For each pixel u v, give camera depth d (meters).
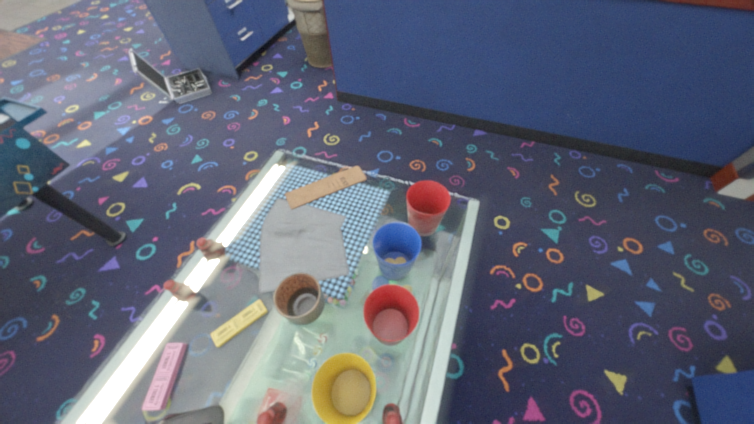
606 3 1.452
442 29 1.794
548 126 2.059
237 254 0.645
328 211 0.708
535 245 1.682
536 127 2.095
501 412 1.229
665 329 1.411
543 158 2.083
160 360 0.513
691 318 1.439
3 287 1.576
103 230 1.620
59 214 1.852
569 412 1.226
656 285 1.537
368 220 0.692
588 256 1.638
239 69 2.760
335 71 2.287
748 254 1.633
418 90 2.176
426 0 1.701
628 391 1.267
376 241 0.566
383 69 2.137
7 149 1.143
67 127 2.349
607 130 1.944
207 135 2.271
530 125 2.099
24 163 1.199
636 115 1.812
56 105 2.523
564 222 1.770
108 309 1.500
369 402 0.448
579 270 1.591
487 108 2.106
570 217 1.790
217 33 2.383
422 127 2.294
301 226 0.666
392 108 2.376
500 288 1.538
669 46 1.501
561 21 1.568
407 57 2.006
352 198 0.731
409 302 0.506
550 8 1.540
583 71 1.719
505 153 2.116
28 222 1.819
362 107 2.452
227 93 2.594
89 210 1.867
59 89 2.664
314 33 2.533
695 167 1.937
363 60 2.133
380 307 0.552
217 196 1.920
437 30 1.808
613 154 2.056
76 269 1.632
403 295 0.508
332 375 0.478
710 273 1.571
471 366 1.330
